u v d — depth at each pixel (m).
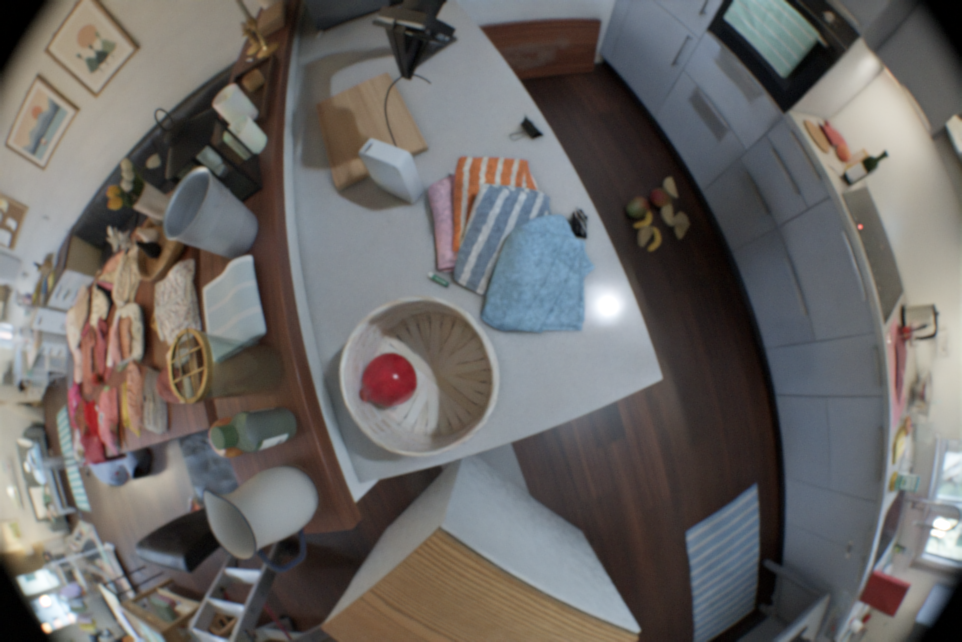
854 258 0.622
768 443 1.331
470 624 0.555
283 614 1.165
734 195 1.237
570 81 1.740
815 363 0.956
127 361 0.644
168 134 0.268
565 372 0.540
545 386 0.536
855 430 0.682
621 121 1.677
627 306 0.557
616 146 1.640
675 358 1.434
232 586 1.180
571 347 0.546
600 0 1.199
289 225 0.565
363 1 0.674
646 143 1.649
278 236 0.477
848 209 0.611
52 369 1.118
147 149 0.887
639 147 1.642
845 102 0.536
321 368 0.547
